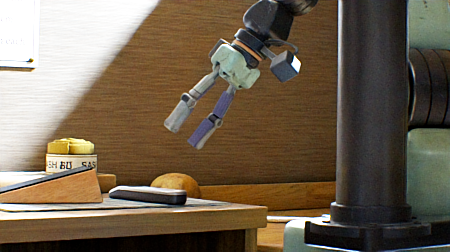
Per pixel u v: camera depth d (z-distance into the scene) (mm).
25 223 983
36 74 1458
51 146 1349
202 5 1637
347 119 749
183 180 1471
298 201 1732
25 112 1448
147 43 1574
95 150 1519
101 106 1525
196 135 1223
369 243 716
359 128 742
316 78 1788
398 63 744
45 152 1468
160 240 1295
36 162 1459
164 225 1082
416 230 729
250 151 1699
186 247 1252
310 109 1779
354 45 745
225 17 1665
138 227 1062
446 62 831
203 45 1639
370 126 739
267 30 1184
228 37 1669
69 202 1140
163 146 1593
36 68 1458
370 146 739
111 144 1536
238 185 1655
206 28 1642
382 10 739
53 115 1475
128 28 1552
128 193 1200
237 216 1142
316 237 757
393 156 742
